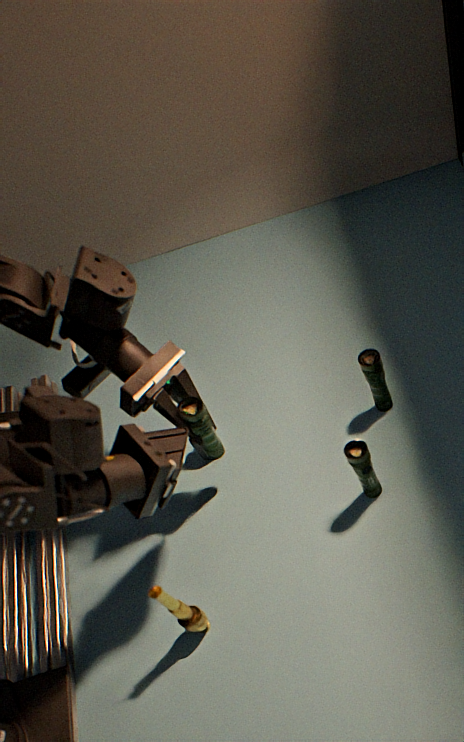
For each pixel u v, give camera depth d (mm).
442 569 865
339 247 1139
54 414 604
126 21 892
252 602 880
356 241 1140
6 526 606
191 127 1026
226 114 1024
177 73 960
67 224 1098
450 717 784
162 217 1134
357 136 1111
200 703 831
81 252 700
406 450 949
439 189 1168
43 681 829
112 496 696
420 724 786
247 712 818
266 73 992
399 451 950
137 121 998
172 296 1141
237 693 830
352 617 853
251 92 1008
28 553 953
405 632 835
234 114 1028
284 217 1189
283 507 935
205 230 1176
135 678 856
